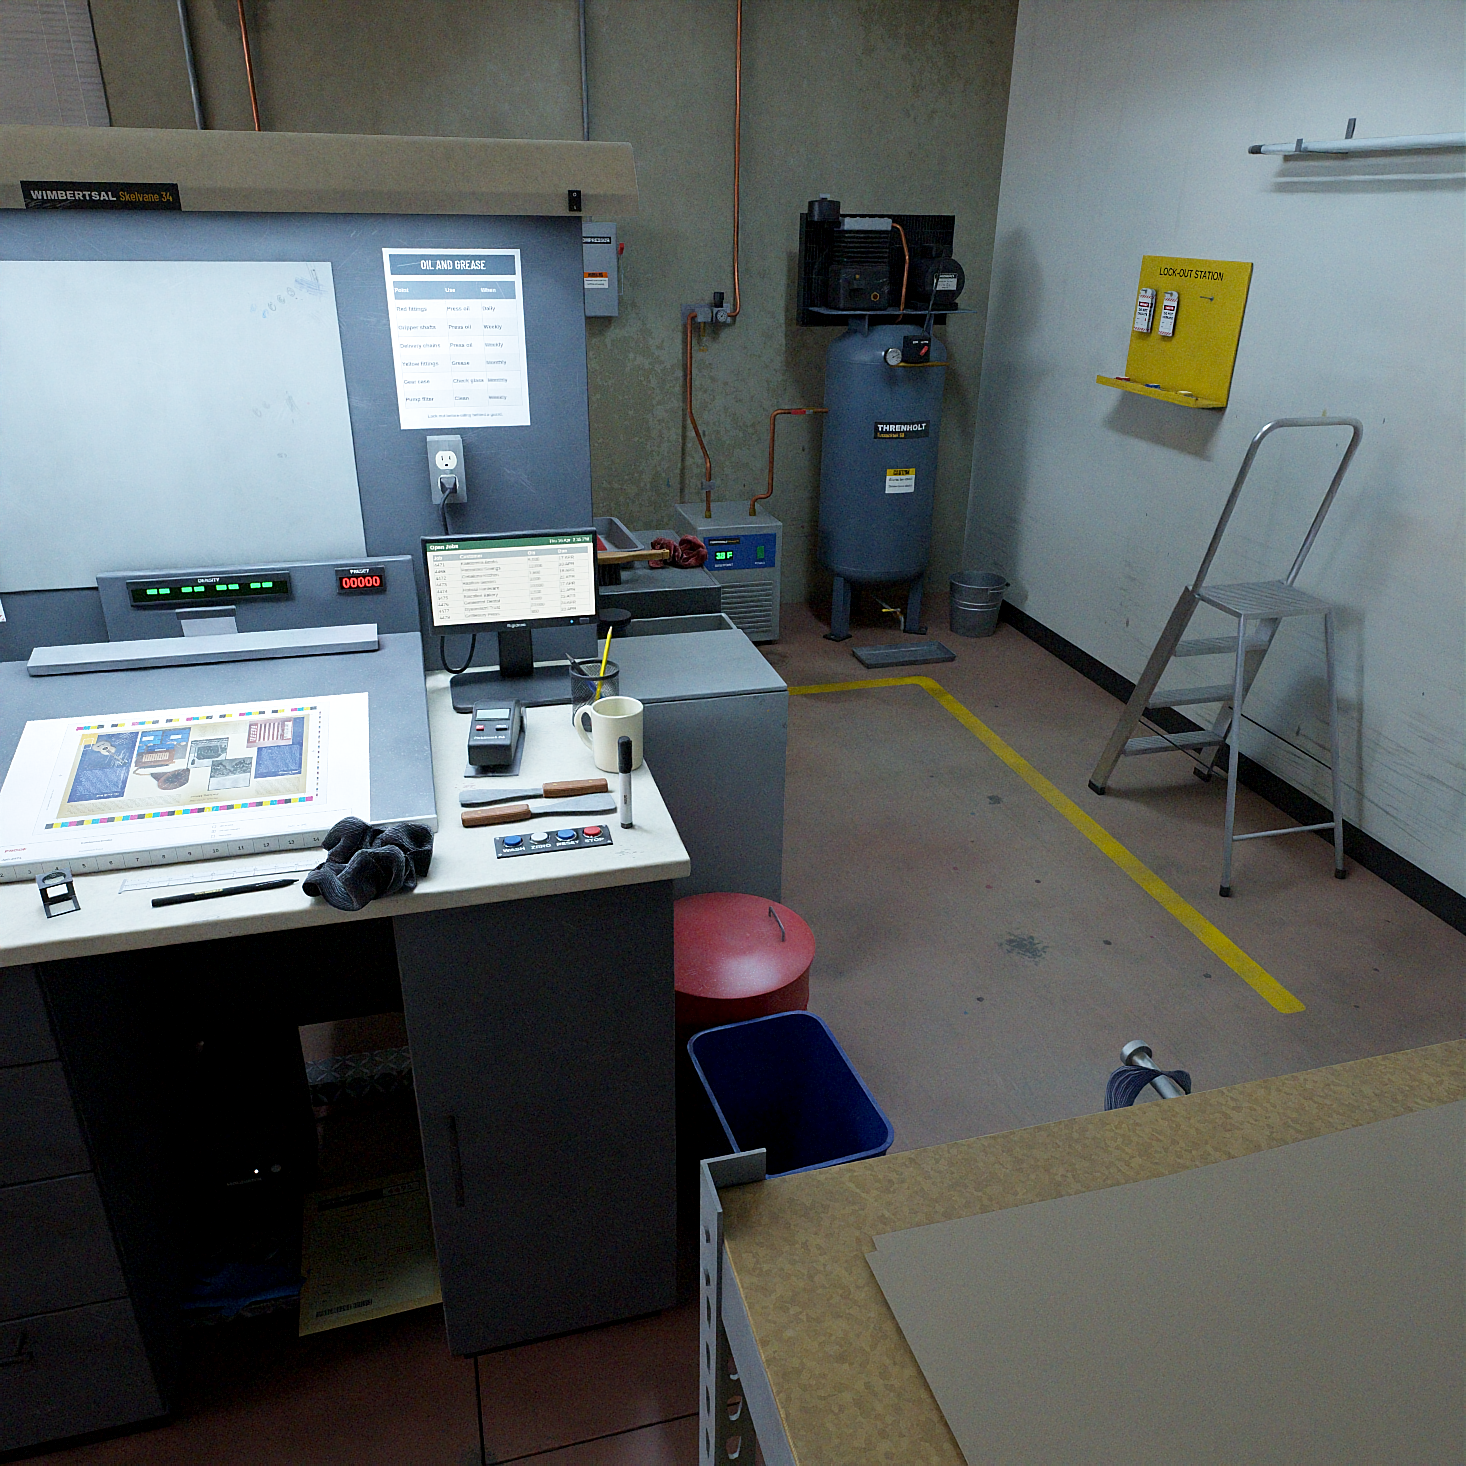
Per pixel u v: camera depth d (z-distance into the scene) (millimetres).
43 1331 1624
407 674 1859
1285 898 3300
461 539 1883
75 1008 1528
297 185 1331
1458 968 3004
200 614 1843
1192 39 3838
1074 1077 2605
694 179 4787
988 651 5112
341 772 1647
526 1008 1616
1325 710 3557
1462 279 2954
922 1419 530
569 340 1942
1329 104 3312
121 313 1750
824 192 4945
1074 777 3986
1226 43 3687
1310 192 3412
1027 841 3576
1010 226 5082
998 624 5447
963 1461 512
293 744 1691
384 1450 1804
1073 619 4900
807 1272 602
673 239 4861
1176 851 3534
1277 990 2908
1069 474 4819
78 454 1813
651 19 4507
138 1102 1768
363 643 1890
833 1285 595
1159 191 4079
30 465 1801
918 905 3239
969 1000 2853
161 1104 1894
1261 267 3635
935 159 5011
